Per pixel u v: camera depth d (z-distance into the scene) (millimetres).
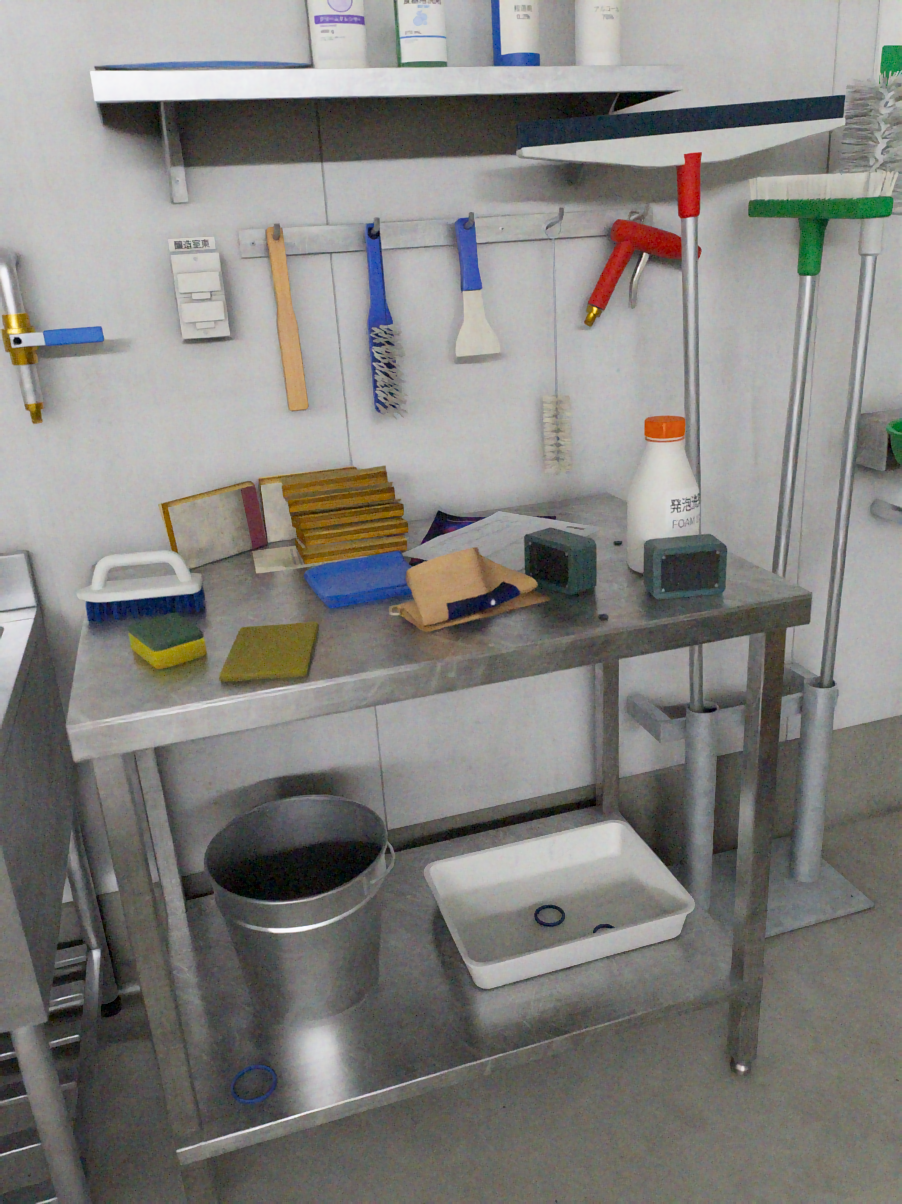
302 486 1507
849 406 1718
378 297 1534
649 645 1222
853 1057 1625
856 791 2275
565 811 2035
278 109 1452
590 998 1510
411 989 1552
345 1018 1501
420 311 1613
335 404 1621
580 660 1198
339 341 1592
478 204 1585
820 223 1503
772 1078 1594
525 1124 1539
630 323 1732
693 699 1821
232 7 1391
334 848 1639
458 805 1959
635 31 1571
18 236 1404
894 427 1825
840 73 1699
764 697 1349
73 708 1070
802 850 2023
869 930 1913
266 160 1469
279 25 1416
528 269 1645
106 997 1798
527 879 1798
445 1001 1523
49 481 1525
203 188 1456
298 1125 1344
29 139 1369
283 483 1528
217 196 1465
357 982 1493
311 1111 1343
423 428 1680
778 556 1737
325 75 1253
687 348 1582
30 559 1554
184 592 1324
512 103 1550
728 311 1783
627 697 1998
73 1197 1246
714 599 1269
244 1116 1341
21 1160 1531
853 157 1569
